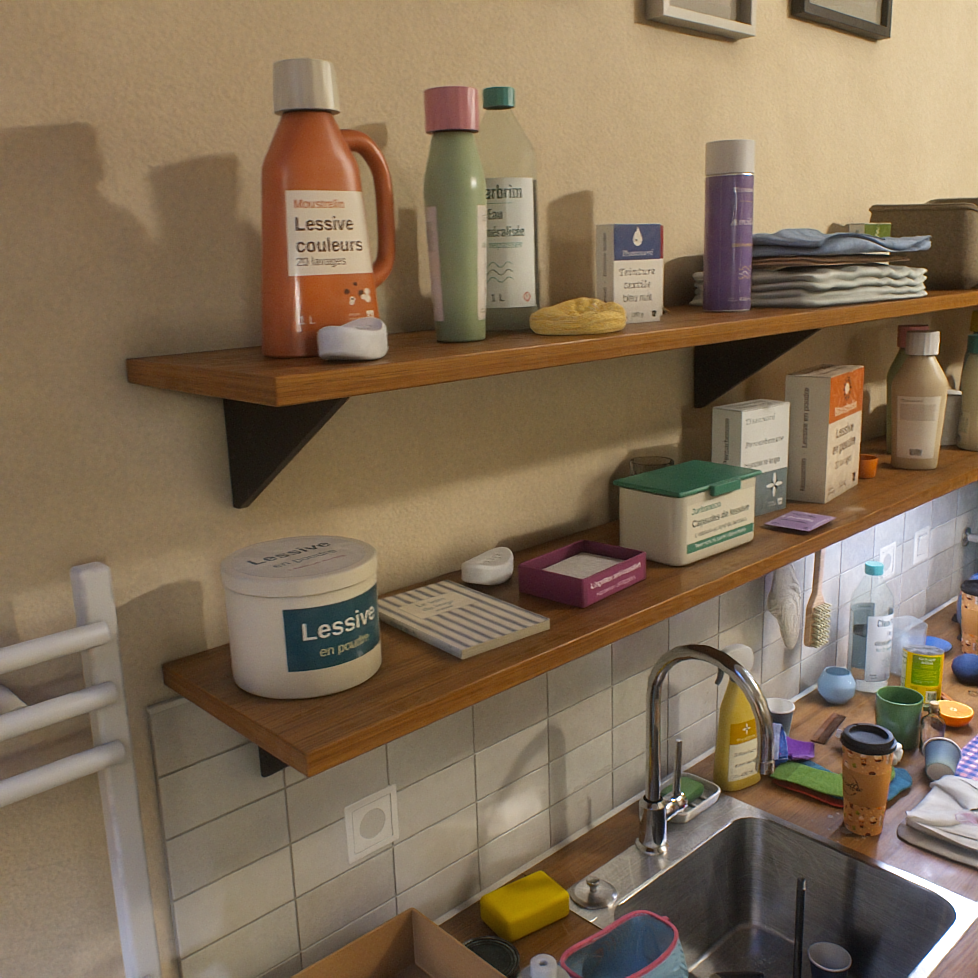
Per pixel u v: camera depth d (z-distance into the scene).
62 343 0.912
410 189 1.161
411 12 1.126
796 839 1.546
